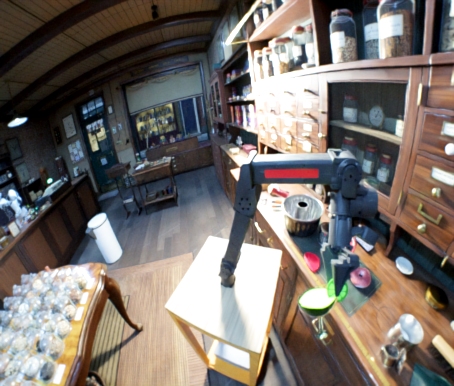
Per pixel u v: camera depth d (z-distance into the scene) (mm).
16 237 1084
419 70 196
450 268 225
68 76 2231
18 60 875
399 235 433
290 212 845
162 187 4025
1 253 827
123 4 1272
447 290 222
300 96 791
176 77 4107
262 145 1528
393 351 205
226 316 495
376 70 329
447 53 119
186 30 2571
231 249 498
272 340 1035
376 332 280
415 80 215
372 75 351
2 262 828
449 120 156
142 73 3707
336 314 387
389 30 236
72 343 456
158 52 3284
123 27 1750
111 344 1052
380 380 184
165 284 1662
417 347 183
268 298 521
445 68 136
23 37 764
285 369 822
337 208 300
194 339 689
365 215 269
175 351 1055
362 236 270
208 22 2420
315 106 698
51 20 843
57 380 304
